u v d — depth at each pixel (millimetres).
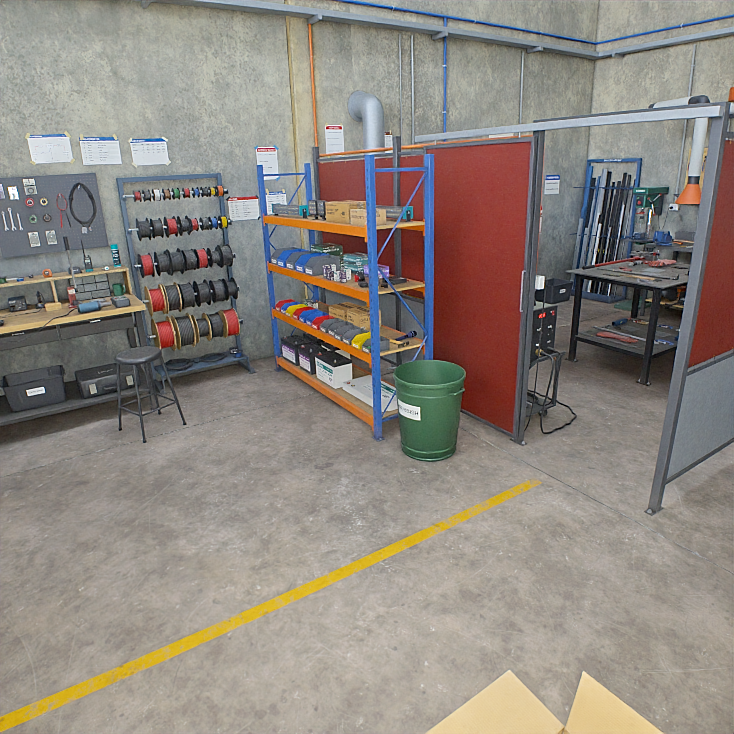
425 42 5556
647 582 2374
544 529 2771
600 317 6584
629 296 7374
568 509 2924
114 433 4002
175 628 2227
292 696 1914
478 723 1411
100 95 4121
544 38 6424
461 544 2687
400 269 4410
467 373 3897
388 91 5485
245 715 1845
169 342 4664
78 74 3998
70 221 4238
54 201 4137
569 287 7360
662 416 3950
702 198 2306
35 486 3318
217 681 1979
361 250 4858
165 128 4449
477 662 2024
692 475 3182
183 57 4366
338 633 2184
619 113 2538
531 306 3321
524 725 1409
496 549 2640
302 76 4957
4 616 2293
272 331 5059
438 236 3839
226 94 4637
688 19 5912
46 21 3788
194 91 4489
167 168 4548
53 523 2946
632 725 1246
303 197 5306
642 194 6396
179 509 3051
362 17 4924
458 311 3834
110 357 4723
